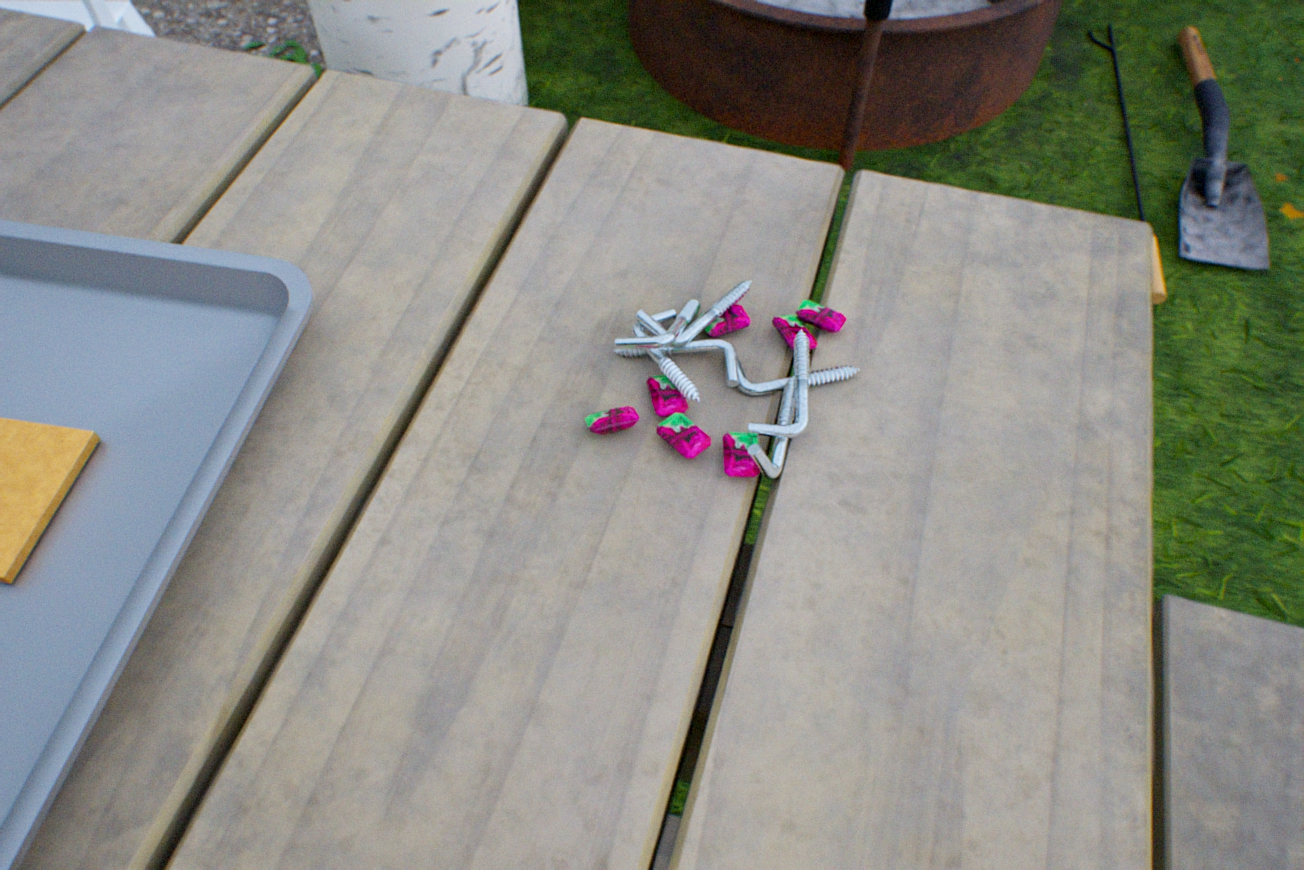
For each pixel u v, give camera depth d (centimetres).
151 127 48.9
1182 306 143.7
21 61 52.2
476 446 37.4
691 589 33.9
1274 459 127.7
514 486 36.4
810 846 28.9
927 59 151.2
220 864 28.7
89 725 28.8
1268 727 62.4
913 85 154.8
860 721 31.2
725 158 47.5
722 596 34.0
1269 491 124.8
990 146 165.1
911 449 37.3
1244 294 145.1
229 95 50.4
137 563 34.2
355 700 31.6
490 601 33.6
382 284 42.5
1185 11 189.3
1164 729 62.6
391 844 29.0
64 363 39.5
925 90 156.1
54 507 35.2
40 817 27.3
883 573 34.2
